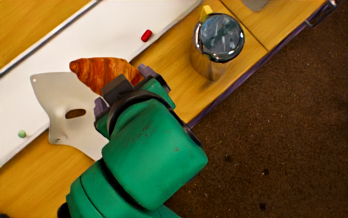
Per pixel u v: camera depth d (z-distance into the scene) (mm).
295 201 1477
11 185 589
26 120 608
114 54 640
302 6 708
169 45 654
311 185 1494
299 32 1631
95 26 649
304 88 1579
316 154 1522
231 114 1536
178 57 650
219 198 1462
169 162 240
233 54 540
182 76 644
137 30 652
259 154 1508
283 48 1611
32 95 617
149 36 643
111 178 248
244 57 658
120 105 311
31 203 585
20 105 612
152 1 665
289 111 1553
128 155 242
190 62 650
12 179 591
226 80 647
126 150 244
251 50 661
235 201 1463
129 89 347
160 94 354
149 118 251
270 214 1461
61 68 630
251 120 1536
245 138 1518
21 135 593
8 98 614
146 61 645
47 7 655
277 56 1602
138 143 243
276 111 1550
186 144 241
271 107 1552
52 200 588
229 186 1474
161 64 646
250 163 1498
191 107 633
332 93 1581
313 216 1469
